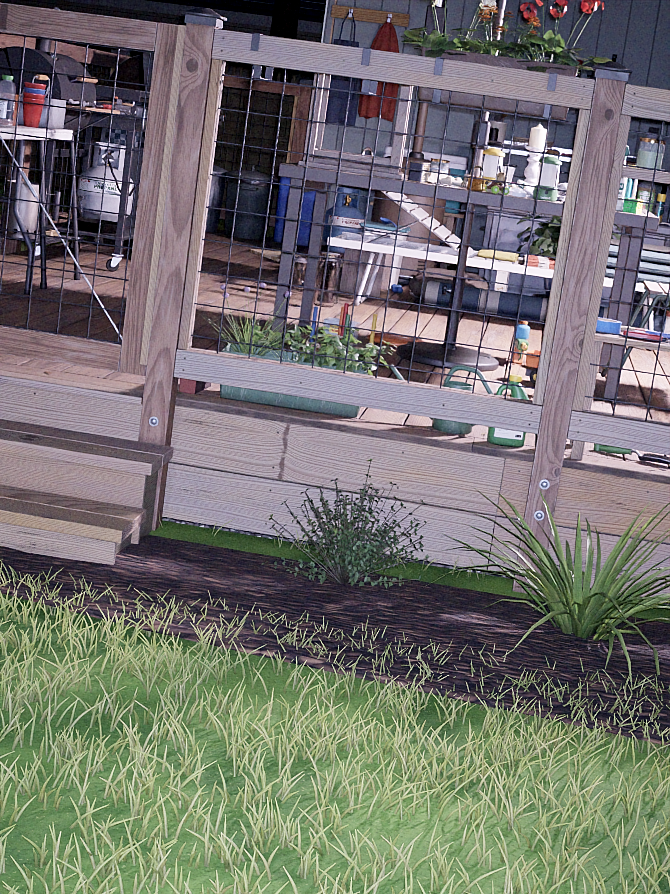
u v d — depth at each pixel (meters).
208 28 4.823
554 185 6.287
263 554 5.044
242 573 4.690
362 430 5.082
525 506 5.059
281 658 4.025
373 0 11.724
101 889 2.768
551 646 4.382
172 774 3.205
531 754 3.648
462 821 3.232
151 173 4.981
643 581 4.648
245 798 3.175
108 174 8.720
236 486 5.178
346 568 4.593
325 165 6.420
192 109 4.875
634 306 9.225
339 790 3.303
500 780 3.421
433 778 3.438
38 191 7.389
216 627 4.103
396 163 6.411
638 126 11.632
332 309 8.099
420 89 4.881
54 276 7.889
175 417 5.163
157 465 4.879
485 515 5.083
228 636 4.114
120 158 8.764
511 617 4.641
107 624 4.030
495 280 9.744
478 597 4.835
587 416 4.886
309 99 11.925
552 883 3.038
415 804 3.269
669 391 6.837
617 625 4.742
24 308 6.660
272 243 11.582
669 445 4.868
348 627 4.316
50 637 3.919
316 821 3.129
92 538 4.586
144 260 5.036
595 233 4.779
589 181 4.753
